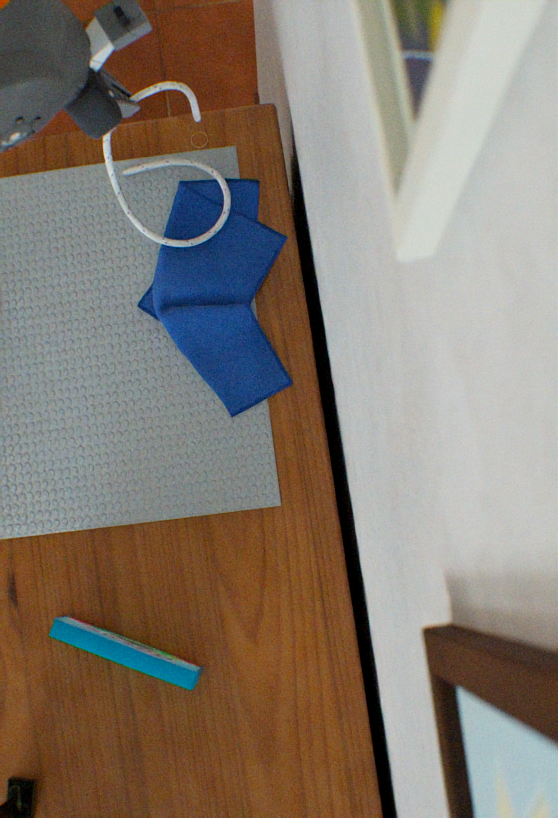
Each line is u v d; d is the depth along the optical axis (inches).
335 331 39.96
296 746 42.40
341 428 44.04
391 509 29.35
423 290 18.95
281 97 51.84
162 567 43.57
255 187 45.99
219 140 46.46
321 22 28.72
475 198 13.75
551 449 11.83
